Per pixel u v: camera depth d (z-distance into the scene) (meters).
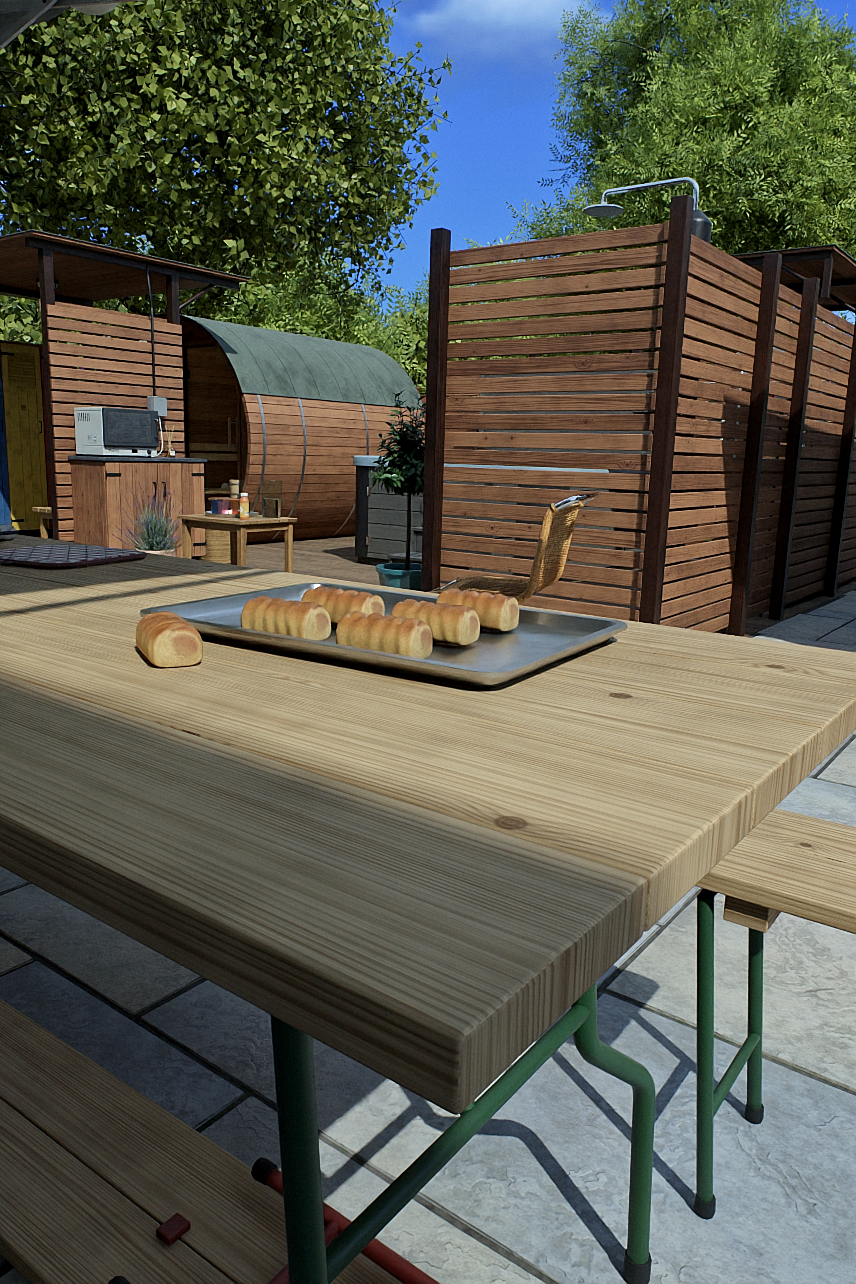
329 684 0.674
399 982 0.297
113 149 13.221
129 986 1.577
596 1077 1.379
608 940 0.351
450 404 4.348
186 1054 1.411
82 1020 1.481
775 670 0.758
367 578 6.686
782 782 0.532
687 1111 1.313
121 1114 1.238
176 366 7.152
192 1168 1.149
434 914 0.341
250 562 7.420
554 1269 1.052
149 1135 1.201
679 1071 1.398
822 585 6.408
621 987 1.615
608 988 1.611
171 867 0.373
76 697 0.624
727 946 1.761
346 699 0.632
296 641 0.736
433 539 4.439
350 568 7.226
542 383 4.040
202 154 15.950
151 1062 1.385
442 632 0.794
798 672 0.753
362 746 0.533
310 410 8.566
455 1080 0.273
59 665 0.705
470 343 4.233
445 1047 0.273
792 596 5.819
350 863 0.382
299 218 14.498
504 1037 0.292
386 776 0.485
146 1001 1.535
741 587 4.803
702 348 4.043
